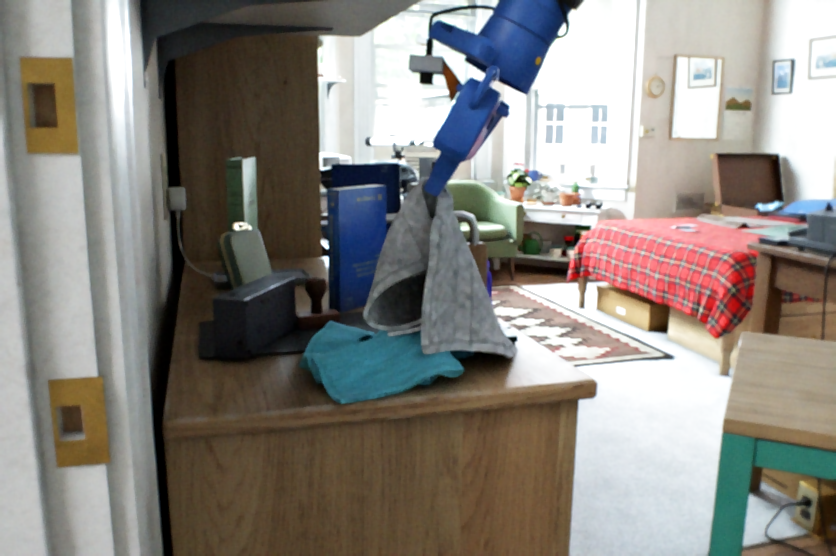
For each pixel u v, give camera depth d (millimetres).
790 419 718
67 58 426
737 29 5767
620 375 3426
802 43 5432
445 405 727
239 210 1035
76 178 441
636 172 5760
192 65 1408
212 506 694
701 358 3691
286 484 710
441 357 751
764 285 2181
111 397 477
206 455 683
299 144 1493
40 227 441
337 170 1735
